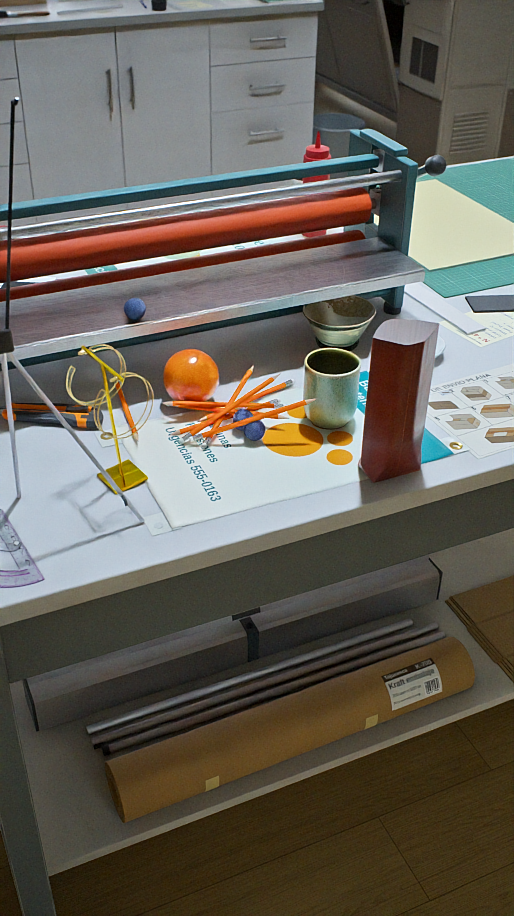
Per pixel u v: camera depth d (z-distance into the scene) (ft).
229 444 4.459
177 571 3.852
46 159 13.050
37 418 4.549
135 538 3.904
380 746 5.826
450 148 14.560
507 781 6.448
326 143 14.968
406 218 5.211
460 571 7.072
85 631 4.048
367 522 4.421
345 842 6.062
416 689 5.806
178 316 4.637
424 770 6.511
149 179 13.820
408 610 6.733
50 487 4.175
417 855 5.995
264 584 4.356
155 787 5.210
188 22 12.852
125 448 4.424
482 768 6.531
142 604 4.102
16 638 3.908
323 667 6.258
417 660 5.898
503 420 4.659
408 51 14.495
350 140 5.535
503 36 13.907
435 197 7.057
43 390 4.829
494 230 6.556
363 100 16.106
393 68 14.865
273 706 5.601
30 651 3.979
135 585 3.798
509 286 5.898
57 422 4.550
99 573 3.731
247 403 4.642
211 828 6.130
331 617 6.377
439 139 14.411
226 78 13.487
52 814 5.374
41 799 5.451
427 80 14.266
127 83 12.952
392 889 5.809
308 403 4.393
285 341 5.283
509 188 7.289
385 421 4.055
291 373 5.001
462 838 6.096
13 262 4.667
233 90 13.624
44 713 5.731
